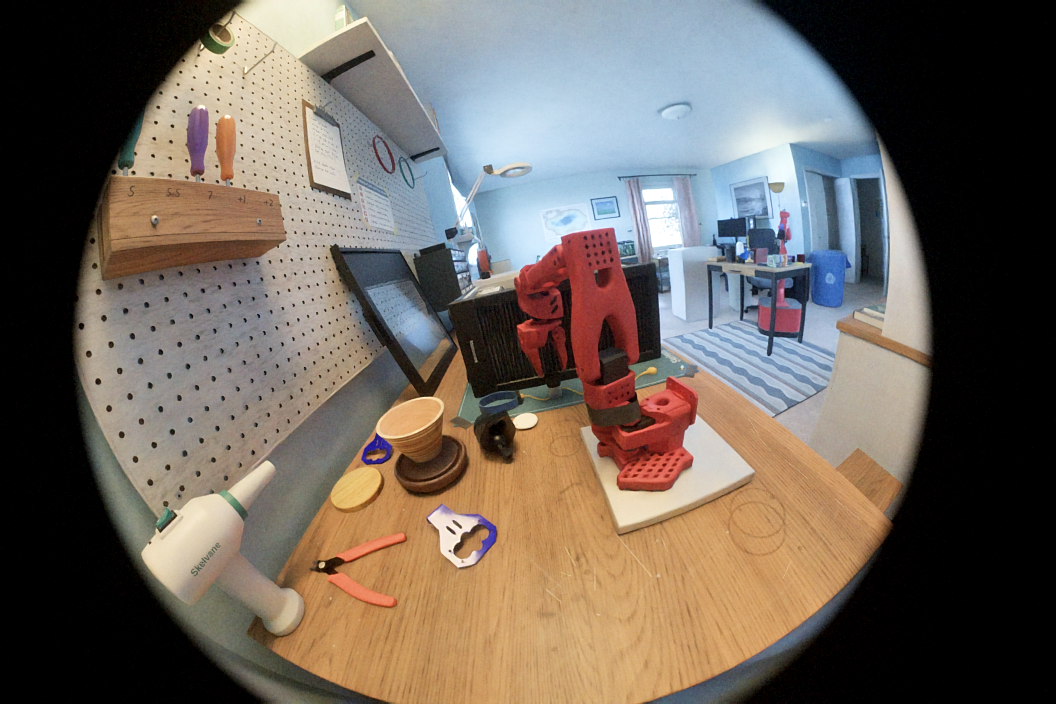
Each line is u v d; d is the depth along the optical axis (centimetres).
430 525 25.5
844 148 123.0
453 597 16.9
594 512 23.1
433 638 13.1
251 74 17.5
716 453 22.4
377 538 24.1
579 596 15.2
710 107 155.1
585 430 33.9
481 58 104.3
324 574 18.7
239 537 12.0
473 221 355.6
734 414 28.2
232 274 22.6
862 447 28.3
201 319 17.9
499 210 440.8
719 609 9.5
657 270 464.9
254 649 9.0
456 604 16.2
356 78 44.2
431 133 91.2
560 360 44.9
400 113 69.7
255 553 17.5
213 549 8.9
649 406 23.7
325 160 42.4
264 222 22.7
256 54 16.3
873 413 26.0
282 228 25.9
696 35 67.2
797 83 66.8
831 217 236.9
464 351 50.0
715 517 17.1
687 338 232.3
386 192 75.0
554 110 184.3
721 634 7.7
